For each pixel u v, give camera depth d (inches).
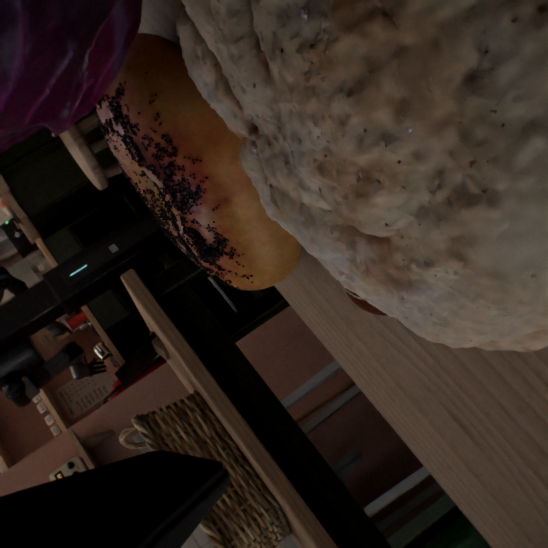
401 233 4.54
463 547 108.96
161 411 62.11
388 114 3.95
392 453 134.60
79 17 7.79
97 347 175.21
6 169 105.55
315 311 15.36
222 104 5.61
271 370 143.23
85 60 8.32
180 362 60.32
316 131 4.31
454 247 4.27
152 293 62.52
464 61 3.71
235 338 75.54
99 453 139.42
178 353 59.16
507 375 9.31
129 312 176.84
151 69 11.41
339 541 53.32
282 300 75.93
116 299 177.70
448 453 13.26
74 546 3.60
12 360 151.14
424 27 3.68
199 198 11.35
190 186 11.33
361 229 4.63
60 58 7.89
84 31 7.98
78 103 8.85
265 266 12.13
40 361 154.46
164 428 60.77
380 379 14.20
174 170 11.35
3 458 172.36
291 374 142.54
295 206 5.25
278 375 142.68
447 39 3.69
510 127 3.80
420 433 14.02
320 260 5.53
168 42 11.91
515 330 4.90
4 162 104.94
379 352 13.26
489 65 3.70
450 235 4.23
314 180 4.69
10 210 192.16
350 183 4.36
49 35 7.57
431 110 3.86
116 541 3.56
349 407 138.84
